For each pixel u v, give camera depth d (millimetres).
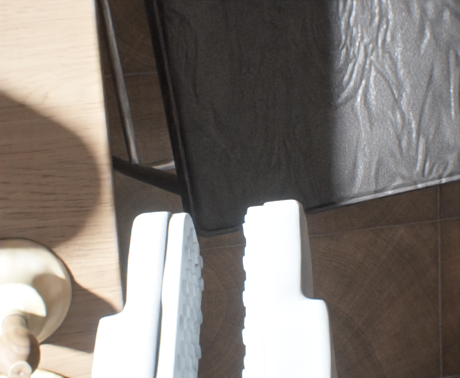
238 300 1712
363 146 1004
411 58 995
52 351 692
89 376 702
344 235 1737
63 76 653
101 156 671
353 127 998
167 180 1168
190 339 175
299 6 959
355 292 1766
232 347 1728
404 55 993
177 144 961
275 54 961
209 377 1729
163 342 161
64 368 696
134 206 1628
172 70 941
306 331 157
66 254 679
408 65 996
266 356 155
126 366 157
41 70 649
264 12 948
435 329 1825
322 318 159
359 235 1744
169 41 933
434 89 1009
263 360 155
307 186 997
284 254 170
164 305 167
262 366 154
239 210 985
